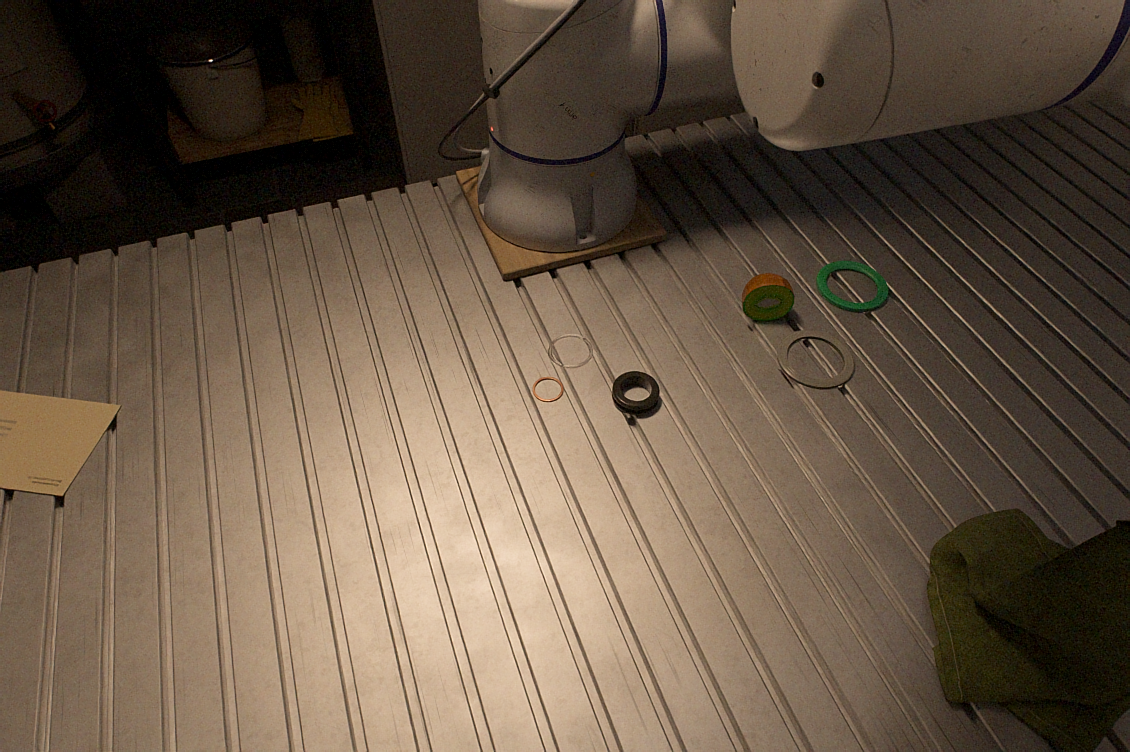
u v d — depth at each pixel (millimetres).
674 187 972
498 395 753
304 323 816
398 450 712
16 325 814
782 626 603
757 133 1051
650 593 621
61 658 586
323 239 905
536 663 584
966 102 321
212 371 773
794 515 667
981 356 787
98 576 630
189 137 2143
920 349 794
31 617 607
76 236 2093
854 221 929
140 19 1763
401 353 789
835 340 796
